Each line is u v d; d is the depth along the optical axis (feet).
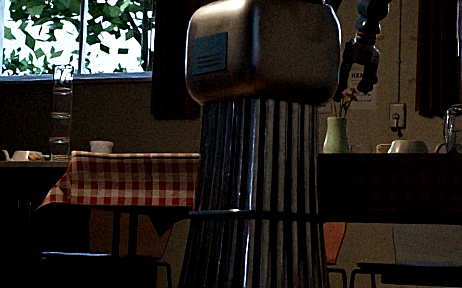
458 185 10.784
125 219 16.356
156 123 21.820
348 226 20.298
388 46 20.384
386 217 13.564
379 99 20.341
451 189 10.808
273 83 10.295
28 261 20.824
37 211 12.688
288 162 10.550
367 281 20.075
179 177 11.786
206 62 10.621
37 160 12.754
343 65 11.039
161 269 21.470
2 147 22.955
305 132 10.603
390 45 20.373
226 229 10.391
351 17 20.681
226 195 10.373
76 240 20.557
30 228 20.881
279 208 10.345
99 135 22.220
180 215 14.519
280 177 10.390
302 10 10.451
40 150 22.643
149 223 16.230
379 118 20.305
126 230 16.297
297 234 10.422
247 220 10.201
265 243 10.215
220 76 10.448
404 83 20.212
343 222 15.161
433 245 14.804
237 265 10.205
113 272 14.326
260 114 10.441
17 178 12.674
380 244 20.063
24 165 12.489
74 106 22.479
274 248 10.346
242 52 10.259
